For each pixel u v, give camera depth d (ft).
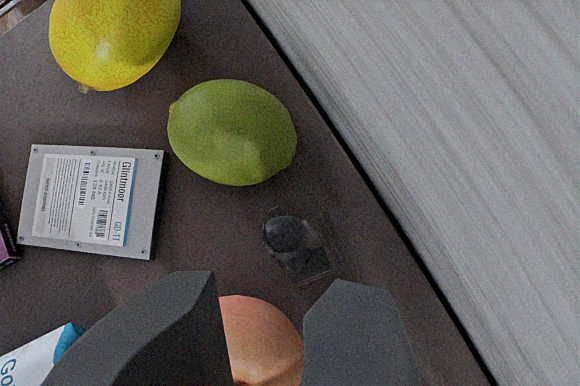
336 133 1.030
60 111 1.050
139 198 0.965
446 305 0.965
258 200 0.961
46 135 1.049
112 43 0.837
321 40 0.662
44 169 1.004
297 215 0.947
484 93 0.320
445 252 0.714
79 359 0.334
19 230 1.000
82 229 0.975
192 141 0.794
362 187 0.935
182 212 0.982
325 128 0.957
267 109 0.798
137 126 1.016
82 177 0.988
